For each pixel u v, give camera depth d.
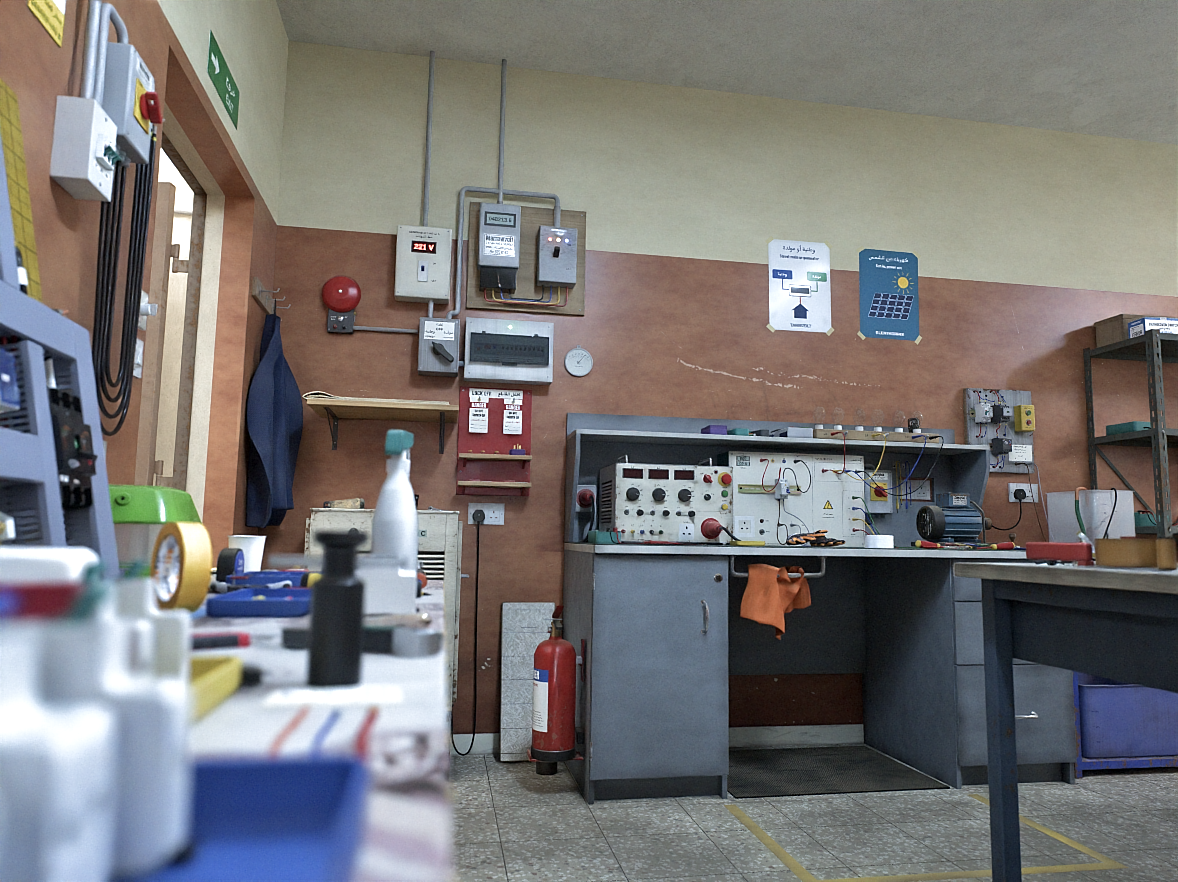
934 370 3.781
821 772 3.042
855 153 3.830
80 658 0.232
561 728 2.708
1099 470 3.880
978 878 2.116
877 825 2.500
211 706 0.446
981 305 3.863
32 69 1.373
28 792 0.173
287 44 3.393
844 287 3.745
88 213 1.604
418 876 0.241
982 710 2.911
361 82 3.446
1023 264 3.928
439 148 3.475
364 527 2.974
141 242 1.783
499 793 2.749
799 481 3.418
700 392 3.566
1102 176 4.064
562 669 2.729
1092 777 3.057
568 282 3.411
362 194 3.396
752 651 3.437
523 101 3.565
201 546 0.951
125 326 1.713
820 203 3.769
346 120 3.417
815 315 3.702
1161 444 3.491
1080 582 1.423
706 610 2.727
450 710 2.893
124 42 1.656
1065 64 3.488
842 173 3.807
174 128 2.434
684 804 2.667
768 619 2.772
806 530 3.400
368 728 0.409
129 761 0.231
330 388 3.288
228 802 0.261
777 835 2.401
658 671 2.719
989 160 3.957
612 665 2.694
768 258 3.693
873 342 3.741
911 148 3.887
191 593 0.940
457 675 3.256
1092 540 3.833
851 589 3.546
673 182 3.650
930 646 3.067
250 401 2.920
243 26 2.696
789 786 2.867
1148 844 2.378
